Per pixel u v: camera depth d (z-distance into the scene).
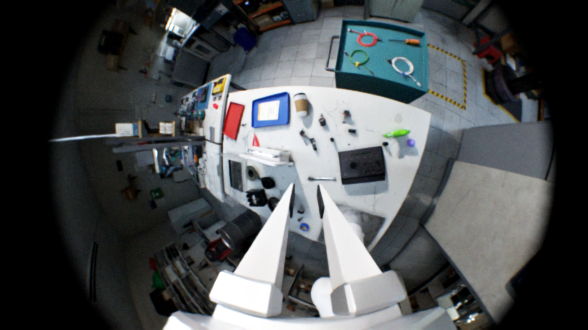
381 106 0.367
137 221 1.075
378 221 0.435
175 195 2.264
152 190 1.547
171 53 0.963
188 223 2.037
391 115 0.358
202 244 1.934
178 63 1.183
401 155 0.370
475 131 0.389
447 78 0.507
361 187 0.460
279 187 0.627
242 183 0.738
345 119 0.436
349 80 0.434
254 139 0.625
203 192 2.965
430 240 0.854
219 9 0.569
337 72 0.397
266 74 1.361
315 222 0.583
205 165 1.007
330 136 0.474
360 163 0.399
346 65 0.391
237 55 1.505
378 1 0.398
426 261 0.871
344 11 0.735
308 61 1.117
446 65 0.459
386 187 0.416
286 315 1.043
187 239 1.840
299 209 0.605
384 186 0.419
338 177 0.493
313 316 1.021
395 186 0.398
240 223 1.574
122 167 0.811
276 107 0.538
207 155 0.954
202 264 1.425
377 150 0.387
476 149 0.386
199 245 1.876
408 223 0.995
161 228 1.627
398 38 0.251
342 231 0.050
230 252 1.808
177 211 1.983
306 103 0.452
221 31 1.075
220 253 1.565
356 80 0.415
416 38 0.209
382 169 0.375
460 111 0.521
